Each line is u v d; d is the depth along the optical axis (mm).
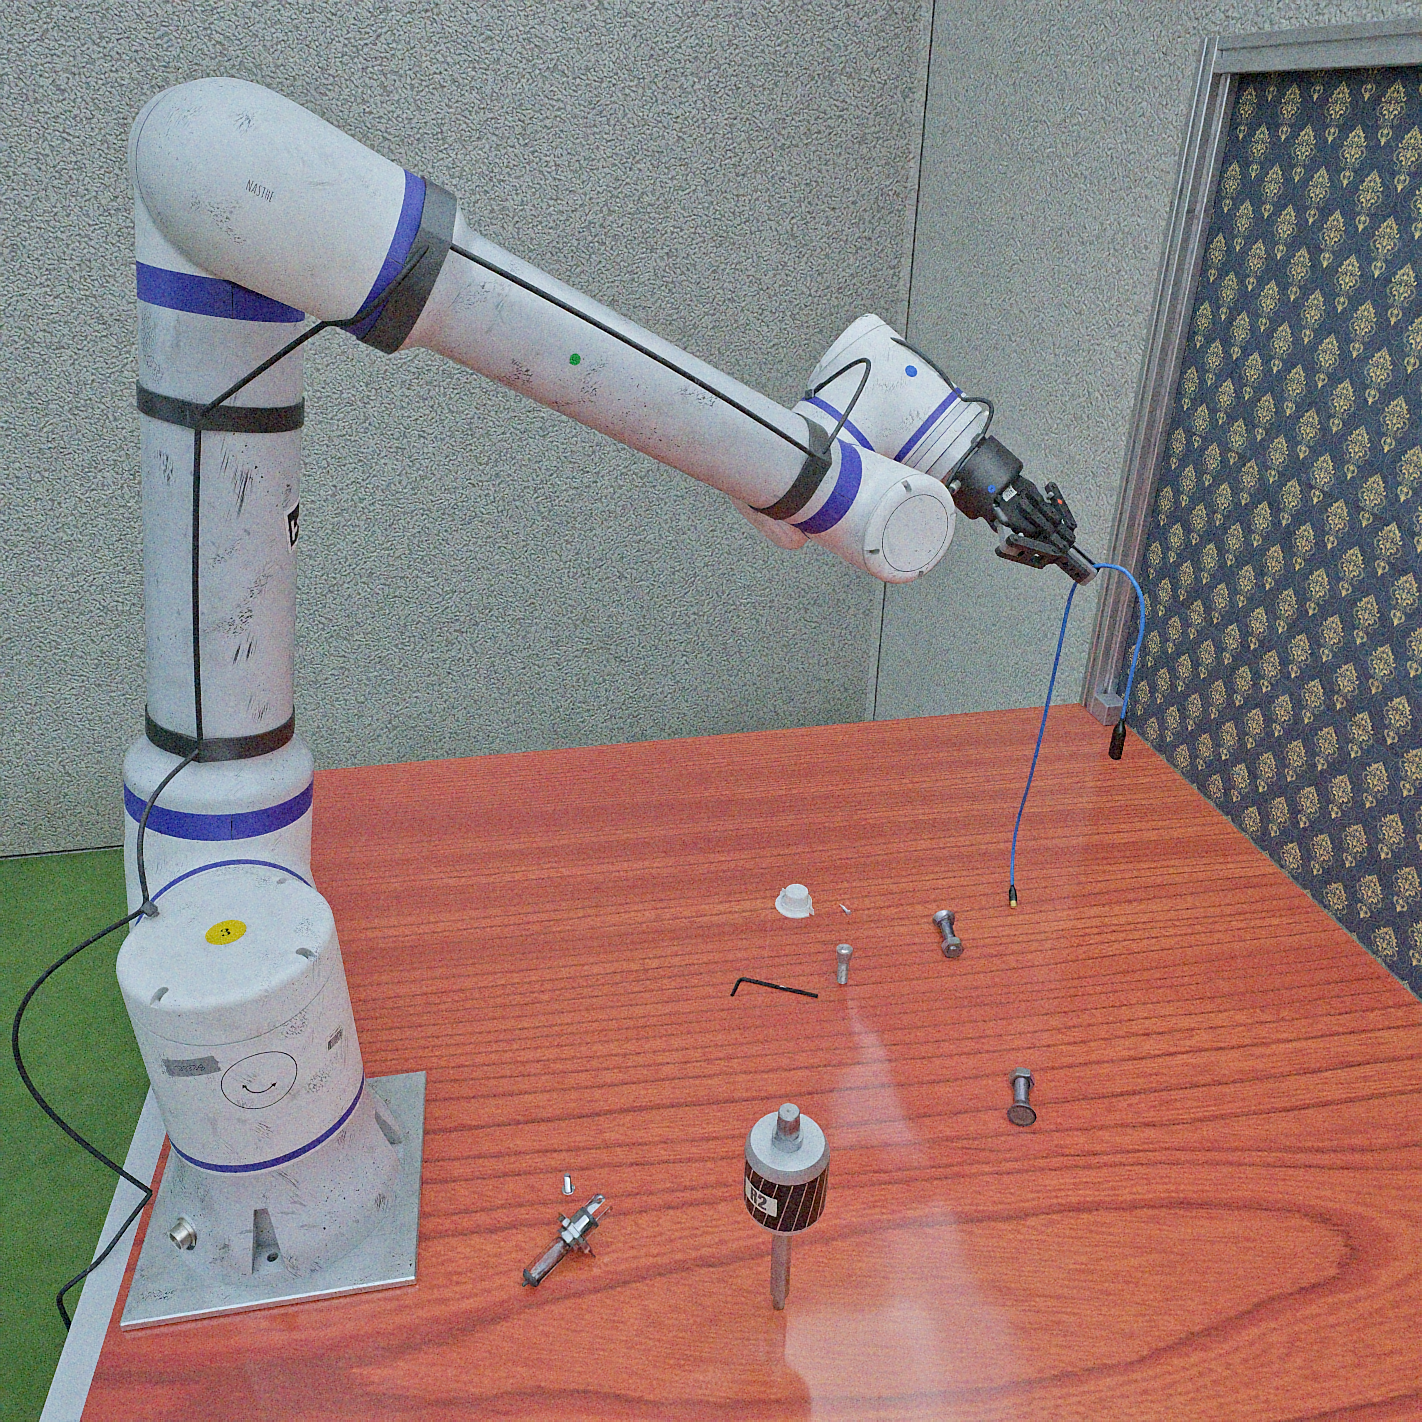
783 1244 856
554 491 2730
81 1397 842
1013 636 2268
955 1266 935
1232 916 1342
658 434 863
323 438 2575
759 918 1337
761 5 2326
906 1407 833
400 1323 890
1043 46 1952
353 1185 931
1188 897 1374
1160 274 1503
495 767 1643
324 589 2742
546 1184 1006
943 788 1594
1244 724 1470
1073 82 1865
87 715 2784
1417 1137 1053
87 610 2662
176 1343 876
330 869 1422
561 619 2892
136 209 789
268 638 921
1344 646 1280
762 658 3052
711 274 2559
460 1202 989
